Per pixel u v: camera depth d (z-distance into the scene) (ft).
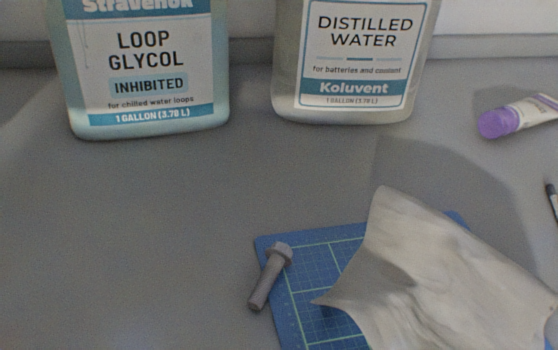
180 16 1.638
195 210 1.639
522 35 2.617
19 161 1.765
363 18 1.759
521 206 1.761
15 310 1.314
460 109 2.230
